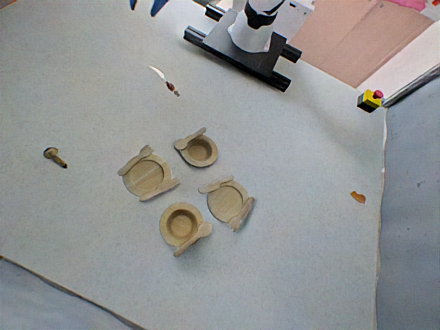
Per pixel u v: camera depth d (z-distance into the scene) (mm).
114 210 568
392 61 1888
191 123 734
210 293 542
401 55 1811
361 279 648
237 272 576
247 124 788
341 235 692
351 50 1988
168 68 809
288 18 1738
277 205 683
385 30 1777
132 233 556
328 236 680
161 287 523
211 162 657
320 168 783
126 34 830
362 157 854
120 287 504
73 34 771
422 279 557
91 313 418
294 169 755
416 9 1590
